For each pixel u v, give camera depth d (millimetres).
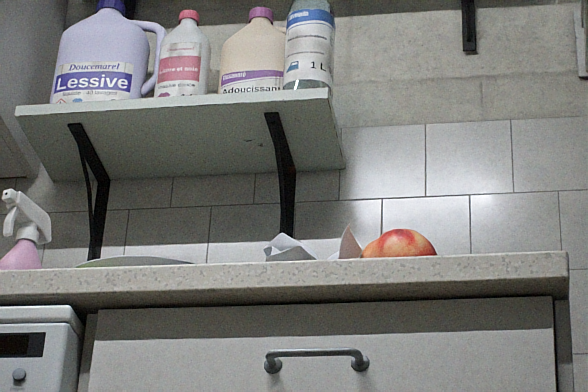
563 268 1509
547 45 2456
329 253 2299
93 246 2367
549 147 2332
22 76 2426
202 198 2399
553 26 2476
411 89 2456
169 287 1583
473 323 1527
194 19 2462
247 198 2383
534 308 1523
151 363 1569
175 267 1596
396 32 2528
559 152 2324
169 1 2660
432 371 1505
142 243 2372
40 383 1542
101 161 2400
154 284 1588
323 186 2369
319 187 2370
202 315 1591
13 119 2374
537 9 2502
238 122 2272
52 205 2446
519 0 2520
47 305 1629
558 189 2287
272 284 1562
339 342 1543
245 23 2602
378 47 2517
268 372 1538
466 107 2416
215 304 1601
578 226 2244
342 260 1563
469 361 1504
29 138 2348
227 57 2430
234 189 2397
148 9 2660
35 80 2493
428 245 1637
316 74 2239
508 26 2493
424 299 1562
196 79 2368
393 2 2566
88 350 1615
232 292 1571
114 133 2320
